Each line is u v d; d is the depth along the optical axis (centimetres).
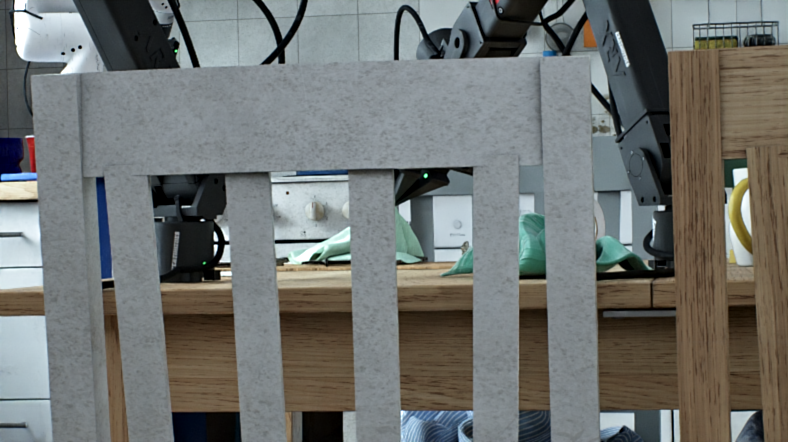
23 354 399.1
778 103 124.8
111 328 166.7
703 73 125.4
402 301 156.2
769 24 427.4
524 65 129.5
